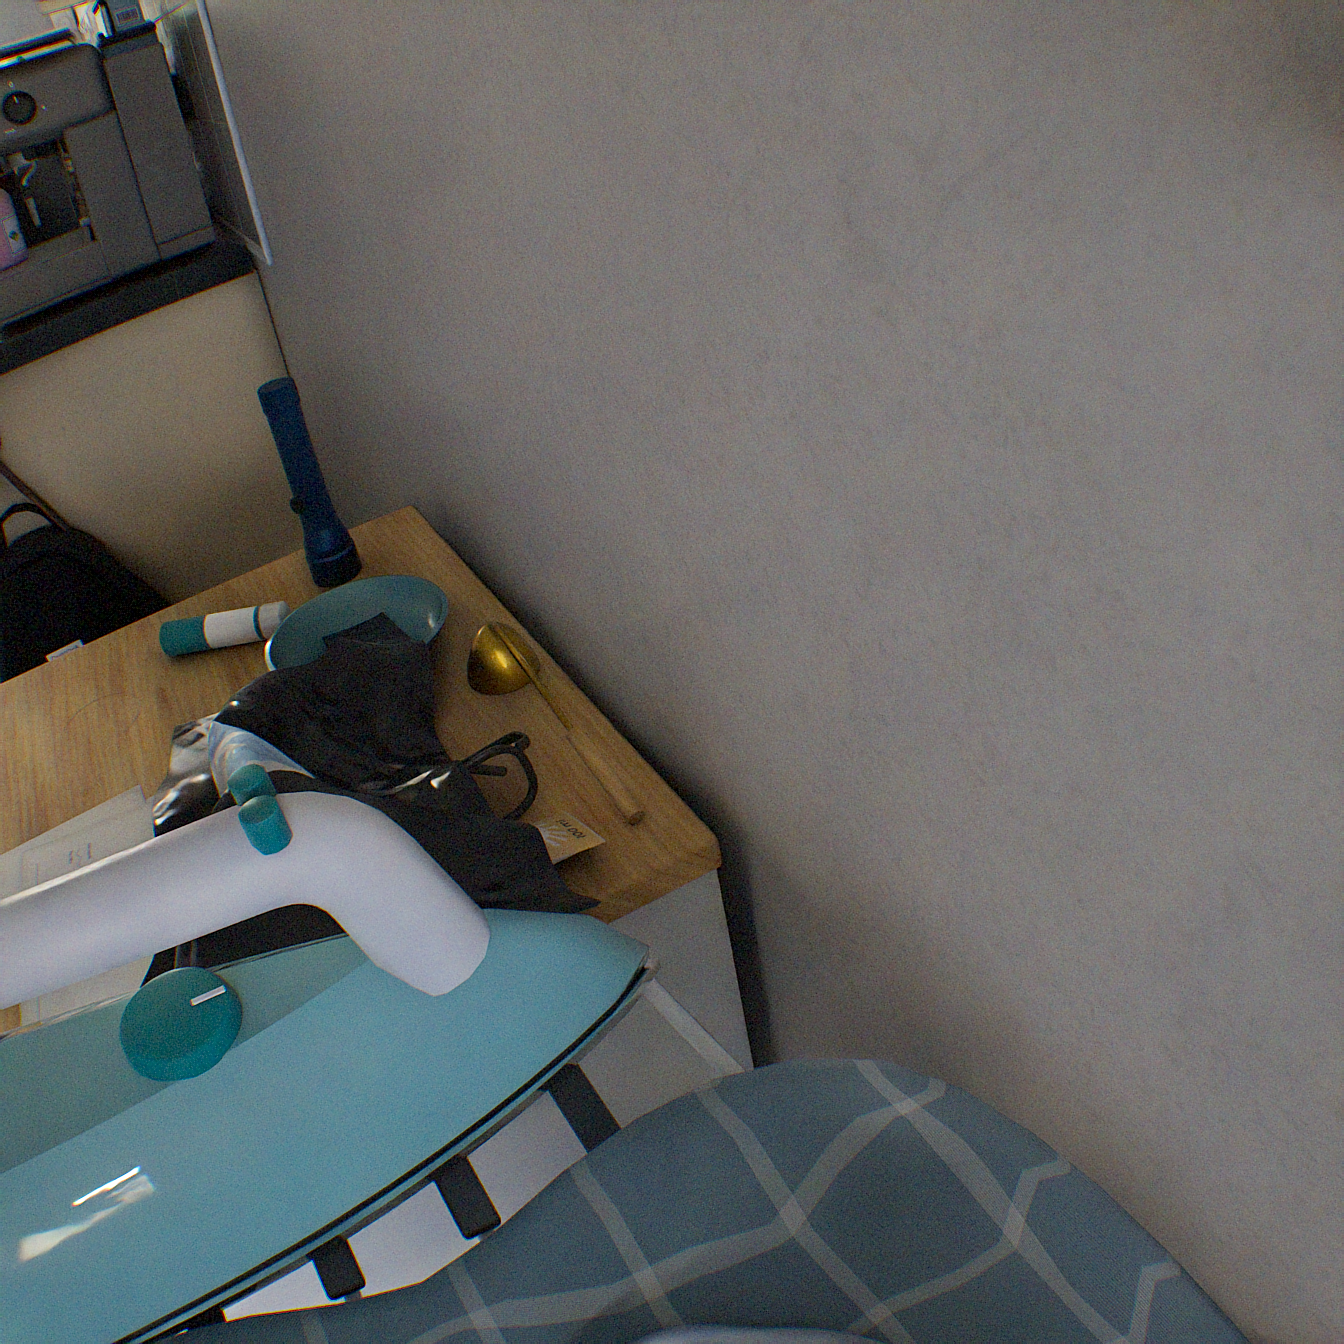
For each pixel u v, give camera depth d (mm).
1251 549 221
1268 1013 267
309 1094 320
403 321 784
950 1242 298
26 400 1282
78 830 638
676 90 343
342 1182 329
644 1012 610
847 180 291
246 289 1368
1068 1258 285
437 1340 294
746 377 388
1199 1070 304
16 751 722
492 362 637
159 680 764
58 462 1340
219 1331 302
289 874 299
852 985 536
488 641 680
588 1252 315
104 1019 328
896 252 287
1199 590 240
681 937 595
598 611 650
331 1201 328
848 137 281
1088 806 312
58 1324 284
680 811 583
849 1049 578
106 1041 321
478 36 460
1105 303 230
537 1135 619
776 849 553
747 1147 338
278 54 819
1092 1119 374
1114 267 222
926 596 346
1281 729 232
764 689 487
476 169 532
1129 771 289
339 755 612
